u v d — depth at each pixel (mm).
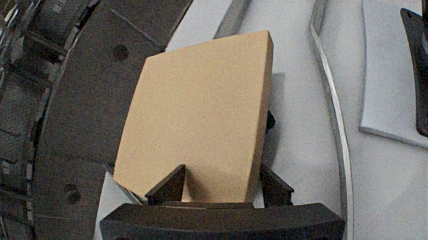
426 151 107
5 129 304
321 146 174
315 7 172
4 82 282
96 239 352
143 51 814
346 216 113
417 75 111
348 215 110
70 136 610
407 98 123
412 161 116
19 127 372
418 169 110
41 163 501
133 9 691
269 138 207
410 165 117
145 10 743
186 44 349
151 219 60
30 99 426
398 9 132
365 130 149
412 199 106
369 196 135
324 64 153
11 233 254
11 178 350
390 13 141
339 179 156
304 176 175
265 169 139
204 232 55
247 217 65
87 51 587
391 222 113
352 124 162
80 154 663
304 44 214
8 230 237
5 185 399
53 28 430
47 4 332
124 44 720
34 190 465
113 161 817
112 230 54
